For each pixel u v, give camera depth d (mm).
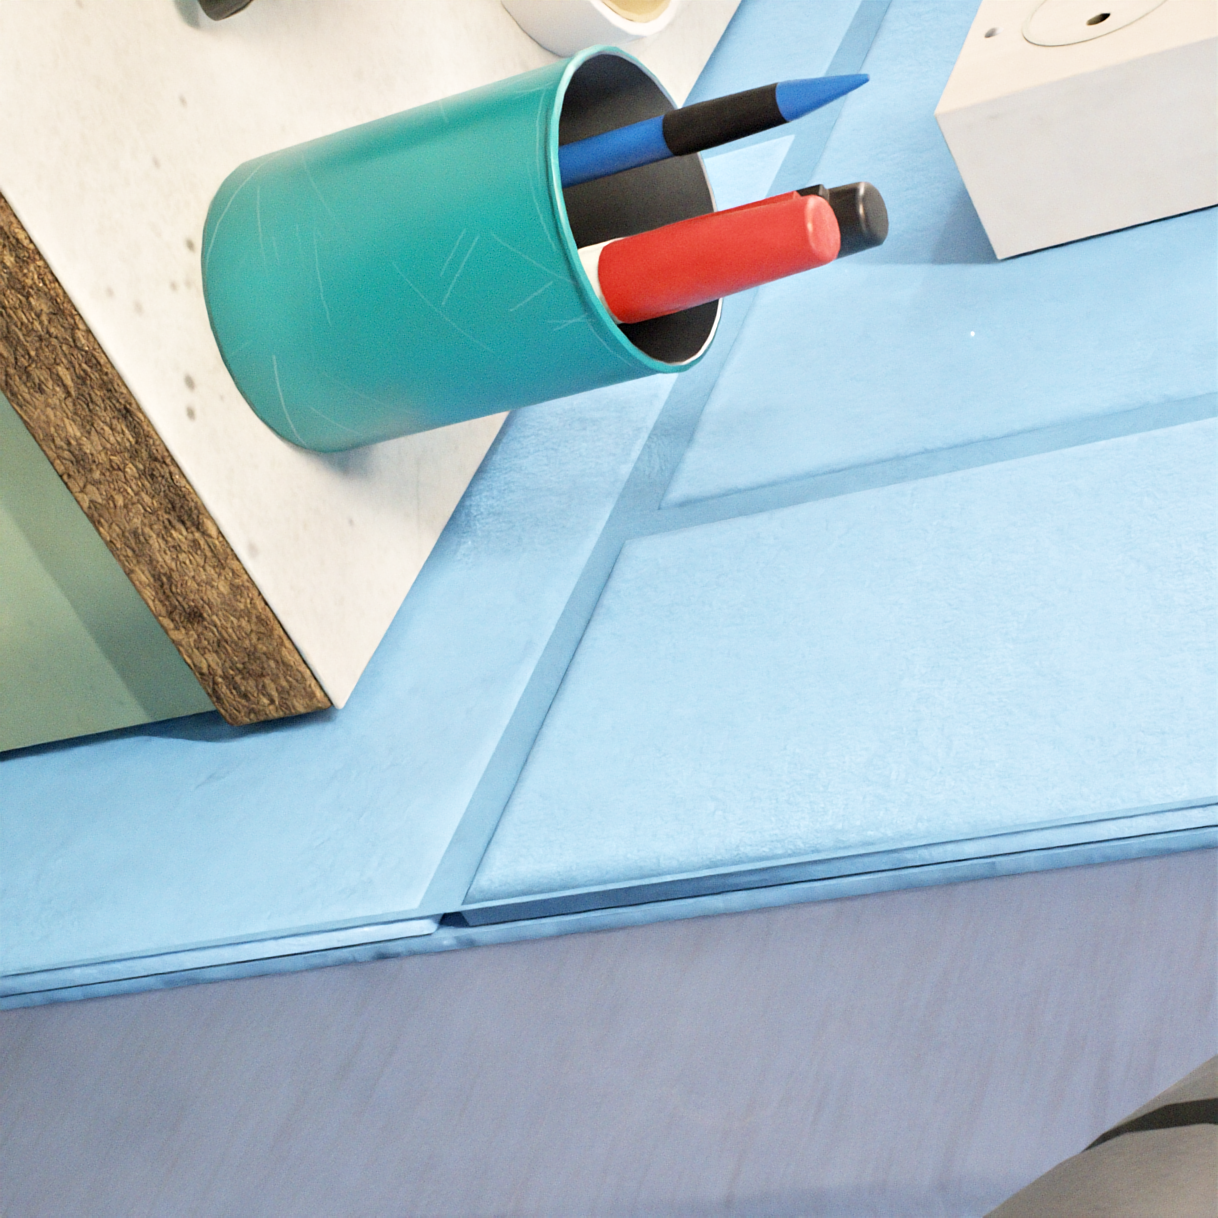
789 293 722
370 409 622
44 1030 613
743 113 600
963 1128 460
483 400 616
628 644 614
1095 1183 81
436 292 593
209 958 599
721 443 673
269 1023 576
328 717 651
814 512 624
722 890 539
